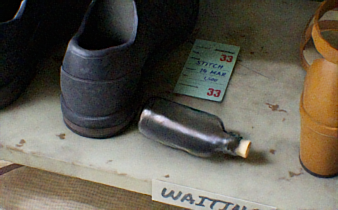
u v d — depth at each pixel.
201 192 0.588
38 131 0.644
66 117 0.635
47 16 0.706
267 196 0.587
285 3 0.816
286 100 0.682
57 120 0.656
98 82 0.596
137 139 0.637
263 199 0.584
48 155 0.620
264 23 0.783
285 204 0.580
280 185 0.597
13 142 0.632
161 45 0.718
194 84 0.696
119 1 0.678
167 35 0.725
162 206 0.768
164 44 0.721
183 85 0.695
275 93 0.690
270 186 0.596
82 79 0.596
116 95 0.611
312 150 0.584
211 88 0.692
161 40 0.718
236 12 0.800
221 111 0.668
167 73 0.712
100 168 0.610
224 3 0.814
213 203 0.592
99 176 0.615
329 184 0.598
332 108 0.546
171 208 0.767
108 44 0.710
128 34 0.693
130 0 0.677
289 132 0.647
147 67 0.684
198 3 0.789
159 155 0.622
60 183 0.792
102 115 0.621
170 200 0.606
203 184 0.596
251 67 0.722
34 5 0.679
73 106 0.622
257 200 0.583
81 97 0.607
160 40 0.715
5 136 0.638
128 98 0.630
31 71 0.692
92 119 0.620
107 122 0.623
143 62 0.675
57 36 0.727
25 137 0.637
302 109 0.572
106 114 0.622
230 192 0.590
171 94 0.687
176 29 0.739
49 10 0.707
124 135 0.641
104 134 0.633
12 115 0.660
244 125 0.654
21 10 0.659
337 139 0.561
